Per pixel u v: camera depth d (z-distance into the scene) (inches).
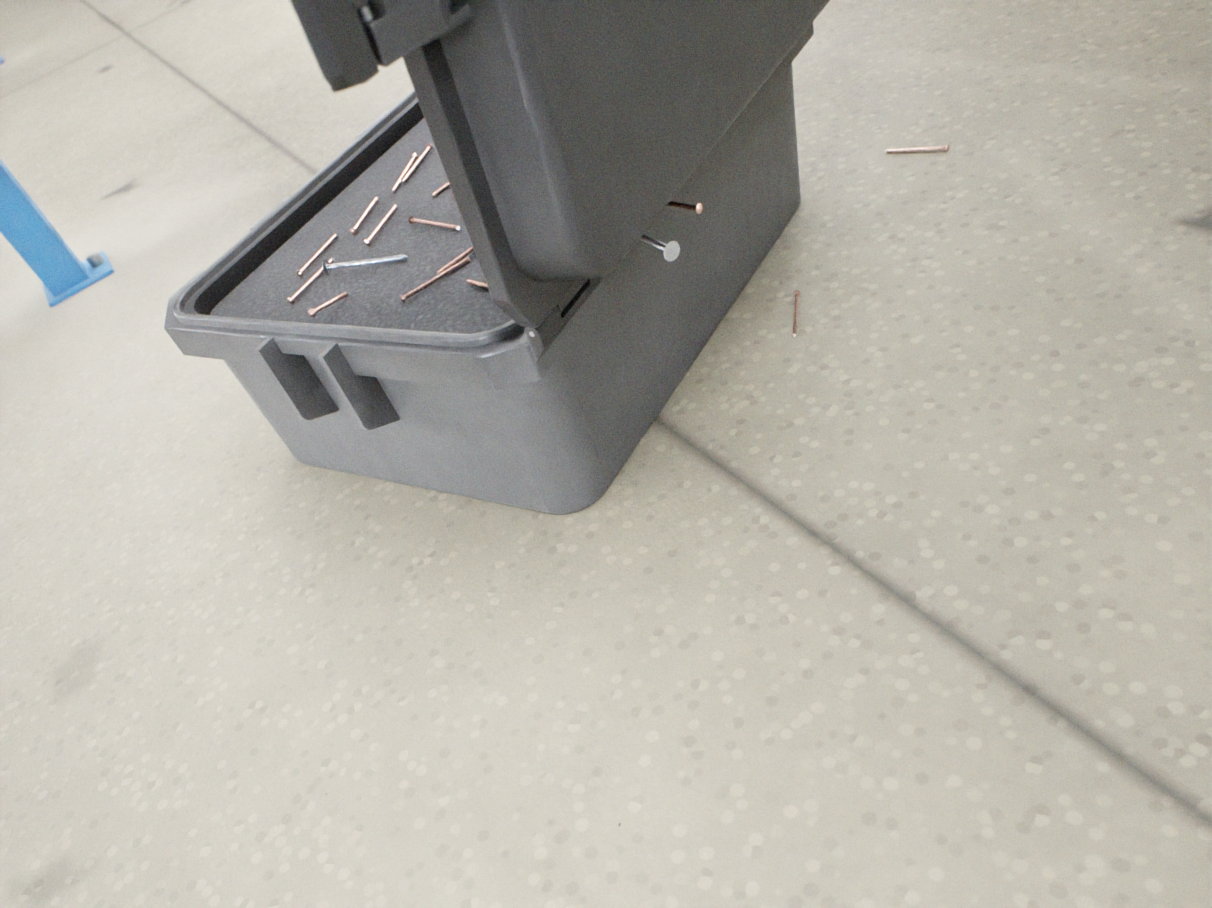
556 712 17.65
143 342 35.04
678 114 15.85
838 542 18.26
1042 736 14.46
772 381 22.11
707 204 21.78
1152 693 14.38
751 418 21.46
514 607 19.81
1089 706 14.55
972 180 25.09
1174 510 16.40
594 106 13.69
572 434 19.43
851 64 31.98
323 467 25.33
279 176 42.65
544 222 14.20
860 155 27.78
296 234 24.52
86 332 37.44
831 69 32.21
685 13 15.18
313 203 25.03
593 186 14.22
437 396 19.53
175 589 24.01
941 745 14.87
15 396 35.39
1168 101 24.65
